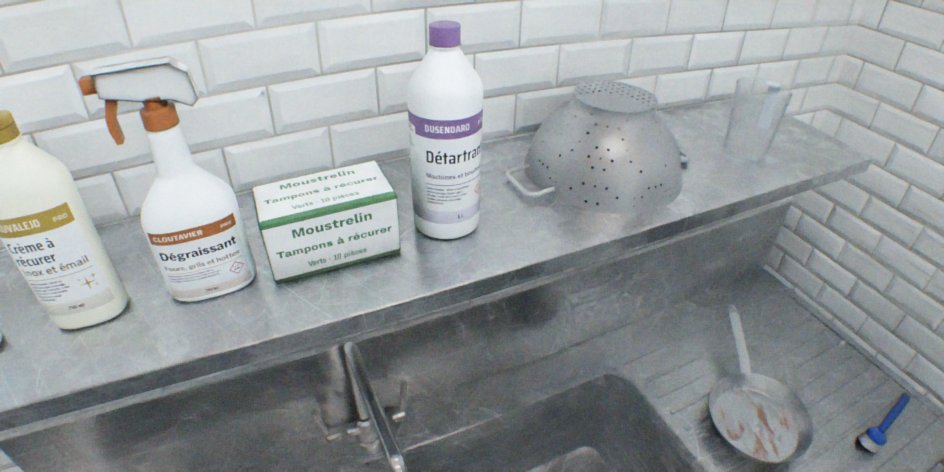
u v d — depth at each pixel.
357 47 0.682
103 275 0.492
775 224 1.407
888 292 1.189
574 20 0.795
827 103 1.226
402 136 0.789
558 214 0.686
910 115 1.047
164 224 0.480
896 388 1.150
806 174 0.793
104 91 0.410
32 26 0.501
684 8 0.868
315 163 0.753
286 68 0.658
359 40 0.678
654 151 0.679
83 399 0.449
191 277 0.522
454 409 1.134
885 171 1.133
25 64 0.517
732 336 1.308
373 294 0.561
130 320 0.517
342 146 0.756
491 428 1.135
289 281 0.575
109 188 0.638
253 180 0.725
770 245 1.465
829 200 1.294
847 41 1.122
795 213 1.405
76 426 0.798
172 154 0.460
